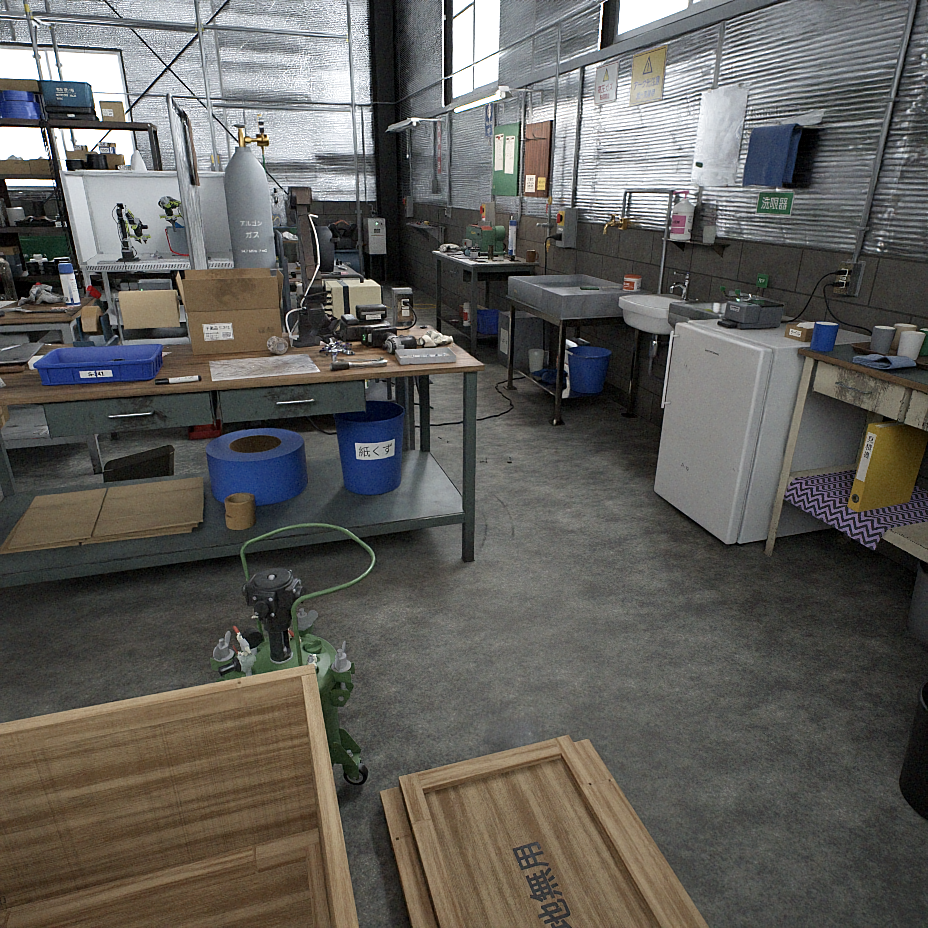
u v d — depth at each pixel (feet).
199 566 8.852
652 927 4.411
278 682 4.211
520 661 7.154
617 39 14.594
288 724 4.358
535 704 6.562
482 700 6.605
